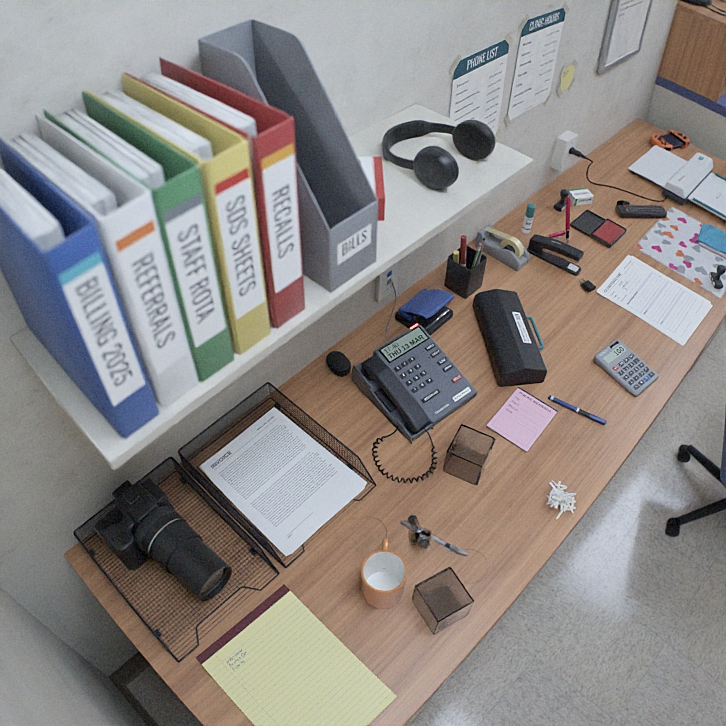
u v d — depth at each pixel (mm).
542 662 1809
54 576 1244
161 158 683
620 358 1568
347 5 1011
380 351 1497
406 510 1320
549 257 1815
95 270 604
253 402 1475
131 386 732
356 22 1050
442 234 1716
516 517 1312
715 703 1698
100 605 1434
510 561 1250
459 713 1715
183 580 1137
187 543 1159
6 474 1005
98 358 668
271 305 861
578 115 1962
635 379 1528
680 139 2268
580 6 1585
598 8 1667
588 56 1787
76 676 1176
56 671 1022
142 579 1204
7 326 865
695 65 2194
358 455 1402
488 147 1128
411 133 1201
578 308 1700
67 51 709
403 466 1386
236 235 730
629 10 1790
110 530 1165
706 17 2049
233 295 784
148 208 614
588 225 1926
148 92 754
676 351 1611
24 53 668
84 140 671
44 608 1271
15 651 843
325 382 1525
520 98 1617
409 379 1476
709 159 2124
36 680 828
